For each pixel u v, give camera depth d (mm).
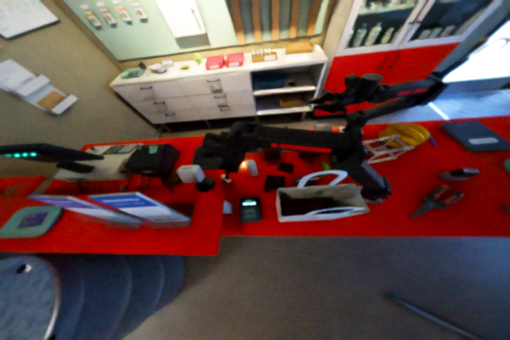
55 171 1168
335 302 1044
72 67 1322
